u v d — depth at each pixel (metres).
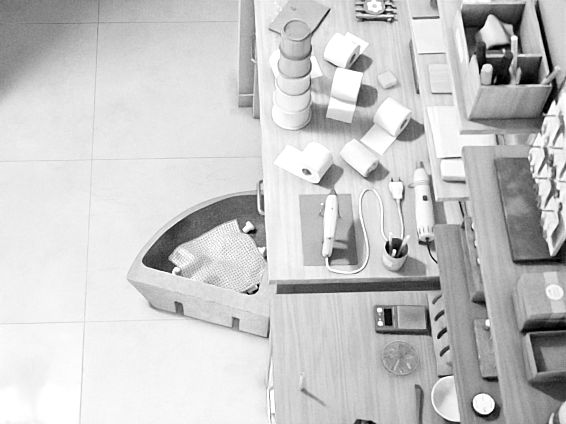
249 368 3.168
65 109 3.621
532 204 1.842
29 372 3.136
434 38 2.374
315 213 2.568
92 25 3.811
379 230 2.553
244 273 3.240
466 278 2.114
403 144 2.682
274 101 2.645
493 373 1.999
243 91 3.581
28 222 3.392
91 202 3.438
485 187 1.871
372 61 2.813
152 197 3.456
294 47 2.421
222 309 3.130
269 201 2.583
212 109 3.643
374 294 2.488
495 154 1.907
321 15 2.875
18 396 3.098
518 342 1.722
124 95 3.659
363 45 2.838
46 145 3.544
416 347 2.423
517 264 1.795
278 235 2.536
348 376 2.382
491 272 1.785
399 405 2.351
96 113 3.617
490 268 1.789
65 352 3.172
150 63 3.734
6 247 3.344
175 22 3.832
